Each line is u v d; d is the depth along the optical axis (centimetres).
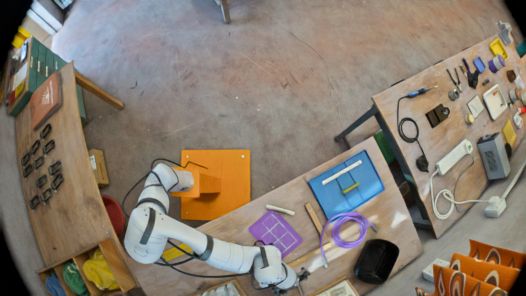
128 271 96.5
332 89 194.5
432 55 202.3
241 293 88.9
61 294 81.3
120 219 177.1
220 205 179.3
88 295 92.1
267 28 203.0
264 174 184.2
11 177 92.6
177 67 197.1
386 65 198.8
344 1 209.8
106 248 90.0
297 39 201.4
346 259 93.0
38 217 98.7
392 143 116.4
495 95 106.4
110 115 191.0
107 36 204.6
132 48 201.2
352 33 203.4
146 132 188.5
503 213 67.8
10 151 97.6
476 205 93.5
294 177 184.0
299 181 97.8
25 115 108.8
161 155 185.8
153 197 61.8
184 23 204.5
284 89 194.0
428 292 64.4
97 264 86.5
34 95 107.1
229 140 187.8
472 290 37.7
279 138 188.2
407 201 161.2
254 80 195.1
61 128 107.1
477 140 102.0
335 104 192.5
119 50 201.3
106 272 85.6
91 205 101.1
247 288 91.1
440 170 97.0
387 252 92.8
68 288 85.3
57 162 102.5
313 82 195.2
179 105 191.9
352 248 93.7
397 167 165.0
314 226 95.2
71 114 108.3
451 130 102.6
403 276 85.7
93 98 193.7
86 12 212.6
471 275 45.4
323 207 95.9
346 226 95.1
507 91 107.8
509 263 37.9
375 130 168.9
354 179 97.6
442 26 209.7
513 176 82.6
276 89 194.0
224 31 202.6
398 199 96.7
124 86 195.1
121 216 164.7
